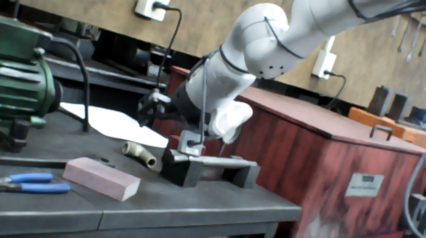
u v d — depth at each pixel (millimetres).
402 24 2835
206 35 1849
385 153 1629
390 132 1734
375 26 2643
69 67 1583
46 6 1406
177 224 1012
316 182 1385
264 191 1357
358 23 819
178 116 1063
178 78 1637
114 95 1875
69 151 1068
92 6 1501
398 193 1807
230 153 1513
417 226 1932
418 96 3284
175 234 1071
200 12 1795
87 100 1205
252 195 1281
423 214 2046
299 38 835
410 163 1797
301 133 1405
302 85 2360
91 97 1810
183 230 1084
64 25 4324
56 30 1627
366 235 1731
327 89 2517
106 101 1859
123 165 1153
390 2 773
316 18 817
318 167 1376
